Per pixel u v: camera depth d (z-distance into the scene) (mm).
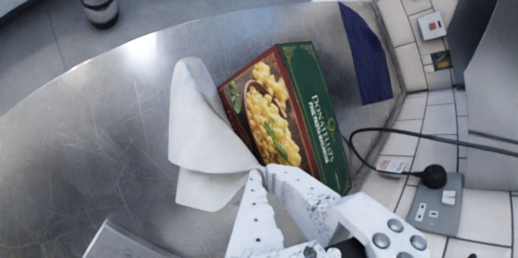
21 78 512
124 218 155
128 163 162
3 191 81
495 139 138
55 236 111
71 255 117
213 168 123
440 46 437
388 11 518
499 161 138
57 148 122
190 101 153
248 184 93
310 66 117
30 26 504
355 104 393
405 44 540
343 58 376
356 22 436
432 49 466
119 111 159
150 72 176
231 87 169
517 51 77
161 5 943
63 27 630
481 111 146
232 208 223
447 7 349
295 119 117
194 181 166
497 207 132
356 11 450
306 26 312
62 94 125
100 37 761
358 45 425
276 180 98
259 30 253
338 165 131
